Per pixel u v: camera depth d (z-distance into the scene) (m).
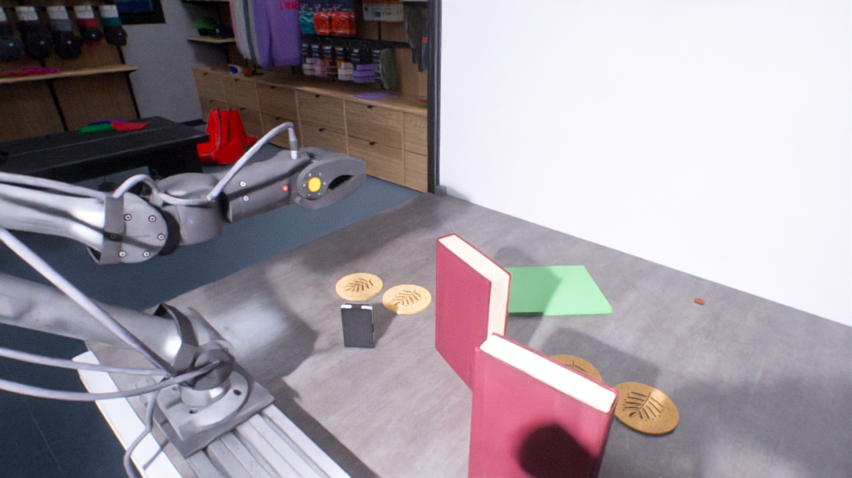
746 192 0.939
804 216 0.889
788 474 0.623
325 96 3.692
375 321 0.916
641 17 0.955
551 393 0.464
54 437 1.542
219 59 5.150
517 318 0.923
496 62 1.213
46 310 0.475
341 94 3.625
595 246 1.185
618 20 0.986
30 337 1.991
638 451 0.655
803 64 0.814
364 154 3.625
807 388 0.759
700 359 0.819
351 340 0.842
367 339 0.838
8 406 1.658
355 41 3.379
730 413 0.714
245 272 1.078
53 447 1.508
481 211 1.377
